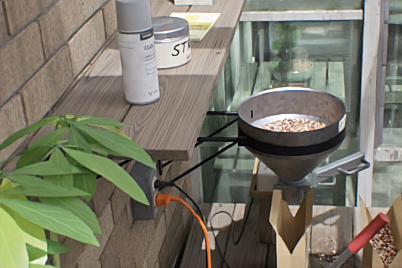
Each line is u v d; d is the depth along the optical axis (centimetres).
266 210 203.6
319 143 160.5
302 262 177.8
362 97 216.4
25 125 104.6
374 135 221.6
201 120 109.2
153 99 114.5
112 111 112.7
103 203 142.7
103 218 143.2
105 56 136.8
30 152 62.5
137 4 107.3
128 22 108.3
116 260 154.0
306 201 186.9
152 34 111.0
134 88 113.0
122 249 157.6
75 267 127.3
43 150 62.3
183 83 121.5
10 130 99.5
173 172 210.1
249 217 222.3
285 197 178.7
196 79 122.8
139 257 171.9
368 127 220.5
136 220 168.9
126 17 108.1
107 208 145.8
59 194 55.0
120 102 115.8
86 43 131.7
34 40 107.6
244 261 201.8
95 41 136.9
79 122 65.6
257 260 201.9
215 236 213.2
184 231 230.0
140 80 112.3
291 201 178.3
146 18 109.0
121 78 125.6
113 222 151.1
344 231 212.1
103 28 141.8
